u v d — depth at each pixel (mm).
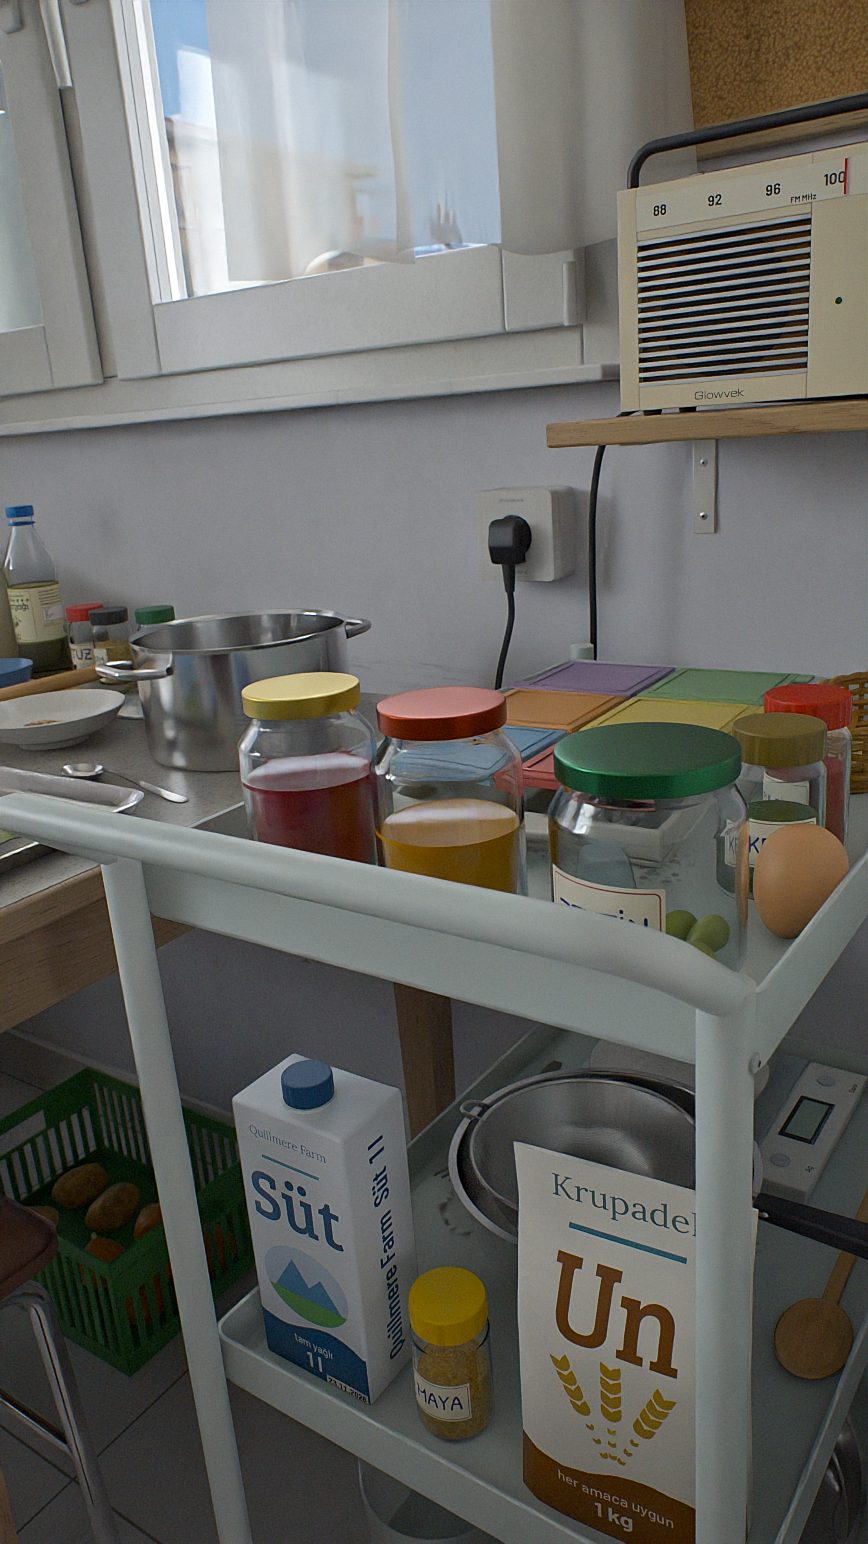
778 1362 696
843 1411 645
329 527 1211
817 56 813
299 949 552
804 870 505
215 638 1109
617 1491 584
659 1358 547
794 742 539
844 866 511
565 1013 467
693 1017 431
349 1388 693
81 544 1456
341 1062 1460
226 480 1277
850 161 683
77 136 1295
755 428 738
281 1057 1529
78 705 1166
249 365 1236
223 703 941
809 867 505
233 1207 1397
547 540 1016
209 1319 682
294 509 1232
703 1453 465
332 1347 691
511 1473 637
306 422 1188
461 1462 646
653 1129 808
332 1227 655
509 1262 704
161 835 448
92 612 1328
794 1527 572
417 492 1133
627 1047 987
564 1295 573
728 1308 436
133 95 1226
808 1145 858
